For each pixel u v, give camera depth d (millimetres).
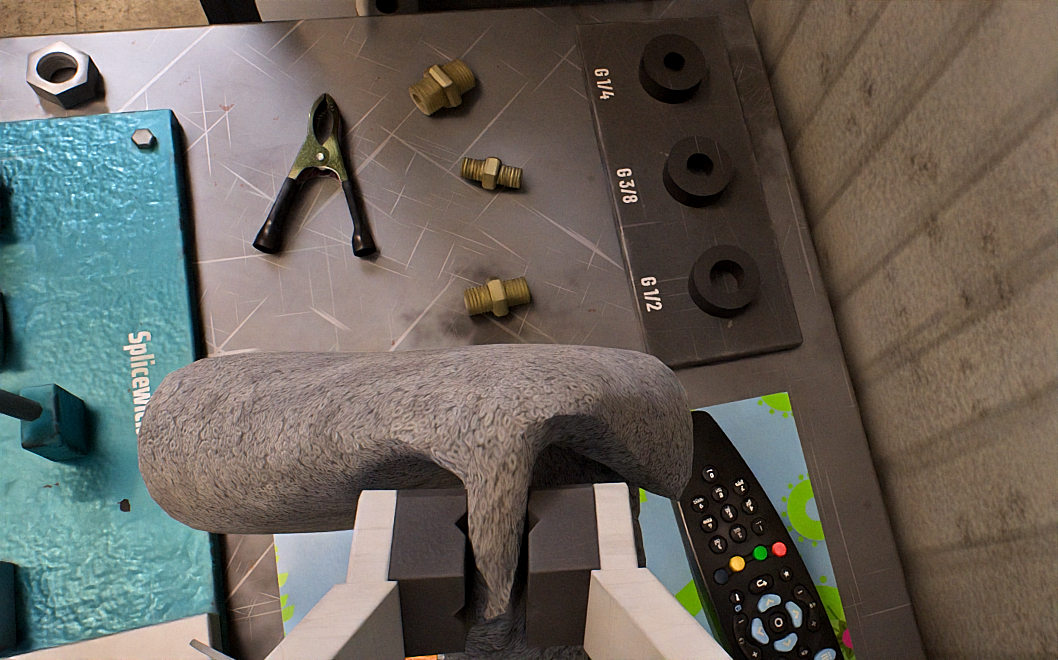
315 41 613
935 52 515
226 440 170
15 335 506
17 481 486
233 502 176
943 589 598
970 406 535
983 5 468
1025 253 466
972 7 477
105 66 576
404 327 571
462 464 138
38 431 461
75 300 518
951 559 583
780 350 624
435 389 150
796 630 539
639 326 598
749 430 601
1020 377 486
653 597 129
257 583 511
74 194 535
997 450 516
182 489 183
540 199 617
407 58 625
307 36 613
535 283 599
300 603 512
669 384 195
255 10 731
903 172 567
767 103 680
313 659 115
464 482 148
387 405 149
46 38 573
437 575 128
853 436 618
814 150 683
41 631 469
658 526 570
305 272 567
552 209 616
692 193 610
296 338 554
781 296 623
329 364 181
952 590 588
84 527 487
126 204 540
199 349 536
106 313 520
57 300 516
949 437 563
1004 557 526
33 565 476
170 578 489
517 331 586
